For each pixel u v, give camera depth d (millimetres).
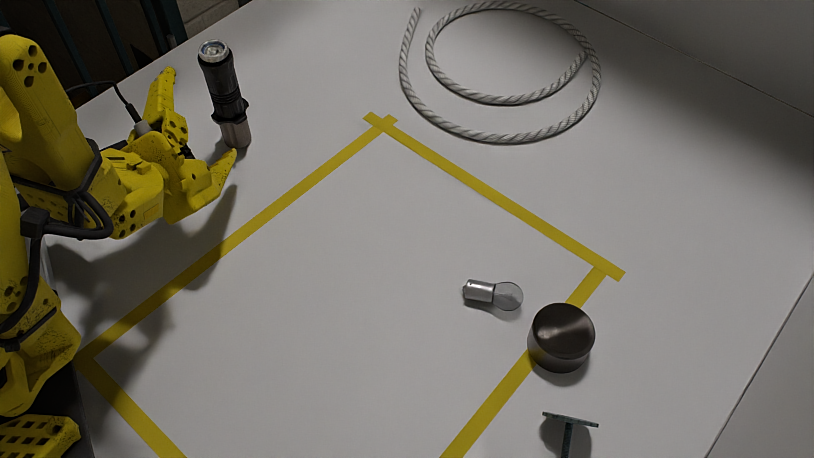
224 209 581
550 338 484
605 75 686
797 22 611
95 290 533
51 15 1335
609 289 541
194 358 501
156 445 463
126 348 505
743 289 542
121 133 630
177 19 1560
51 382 440
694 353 509
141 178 451
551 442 469
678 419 480
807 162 622
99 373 493
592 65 686
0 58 299
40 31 2462
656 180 607
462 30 724
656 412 482
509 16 739
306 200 588
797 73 641
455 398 486
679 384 495
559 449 466
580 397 488
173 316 521
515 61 696
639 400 487
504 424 476
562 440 470
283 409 480
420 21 732
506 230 573
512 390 490
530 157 621
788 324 509
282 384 490
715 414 482
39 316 372
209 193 505
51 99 328
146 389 487
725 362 505
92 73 2353
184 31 1595
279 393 486
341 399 484
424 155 620
